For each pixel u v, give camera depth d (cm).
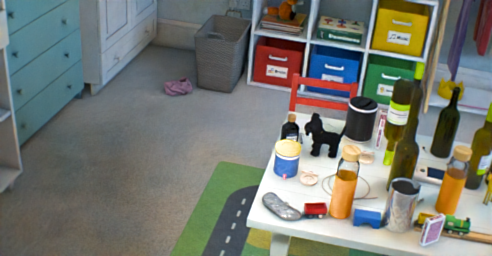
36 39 271.8
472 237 170.7
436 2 315.9
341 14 374.0
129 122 315.9
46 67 286.1
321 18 357.4
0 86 233.0
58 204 249.2
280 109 342.3
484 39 322.0
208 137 308.6
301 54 351.6
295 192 186.8
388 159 203.2
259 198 182.5
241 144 305.0
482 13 331.1
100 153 287.1
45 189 257.6
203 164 286.0
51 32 284.5
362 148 213.7
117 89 349.0
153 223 243.9
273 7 357.4
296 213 173.4
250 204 260.0
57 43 292.6
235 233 241.9
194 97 347.4
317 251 235.7
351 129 215.5
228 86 351.1
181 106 336.3
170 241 235.0
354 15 372.3
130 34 361.0
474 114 356.5
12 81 257.9
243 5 386.0
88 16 315.3
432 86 367.0
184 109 333.5
